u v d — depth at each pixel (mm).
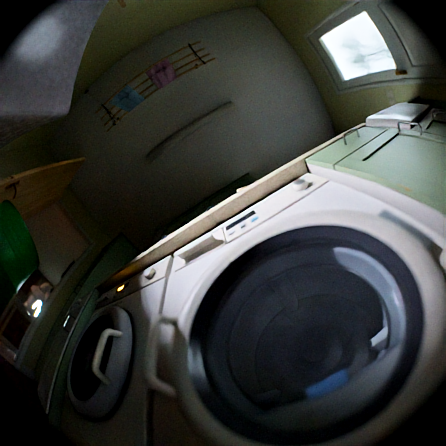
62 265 2325
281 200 453
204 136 1784
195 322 230
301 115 1748
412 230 117
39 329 479
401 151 210
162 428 76
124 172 1821
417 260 83
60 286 990
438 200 80
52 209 1781
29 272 444
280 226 302
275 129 1825
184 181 2004
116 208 2017
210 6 695
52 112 149
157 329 191
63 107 175
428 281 57
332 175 385
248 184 1483
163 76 992
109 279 627
